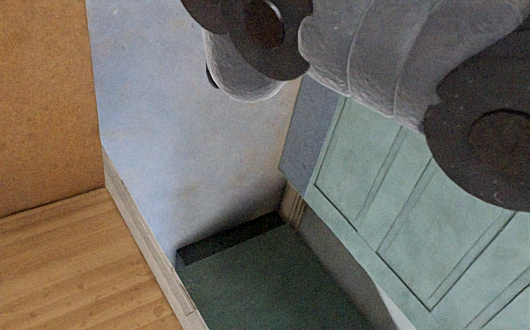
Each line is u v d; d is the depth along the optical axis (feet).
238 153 5.681
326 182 5.524
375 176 4.781
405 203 4.559
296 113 5.602
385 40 0.200
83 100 0.560
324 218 5.772
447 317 4.510
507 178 0.196
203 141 5.151
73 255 0.583
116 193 0.814
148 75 4.110
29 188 0.605
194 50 4.213
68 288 0.550
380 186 4.754
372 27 0.202
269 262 6.487
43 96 0.527
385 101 0.219
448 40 0.187
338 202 5.442
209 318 5.711
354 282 6.340
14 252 0.571
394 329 5.911
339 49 0.215
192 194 5.716
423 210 4.367
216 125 5.092
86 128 0.591
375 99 0.224
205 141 5.170
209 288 6.012
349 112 4.823
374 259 5.186
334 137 5.174
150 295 0.563
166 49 4.031
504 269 3.809
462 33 0.185
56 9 0.469
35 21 0.465
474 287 4.124
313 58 0.230
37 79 0.509
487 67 0.173
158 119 4.538
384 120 4.443
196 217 6.120
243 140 5.559
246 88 0.378
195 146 5.131
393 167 4.519
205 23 0.347
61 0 0.466
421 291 4.716
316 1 0.216
